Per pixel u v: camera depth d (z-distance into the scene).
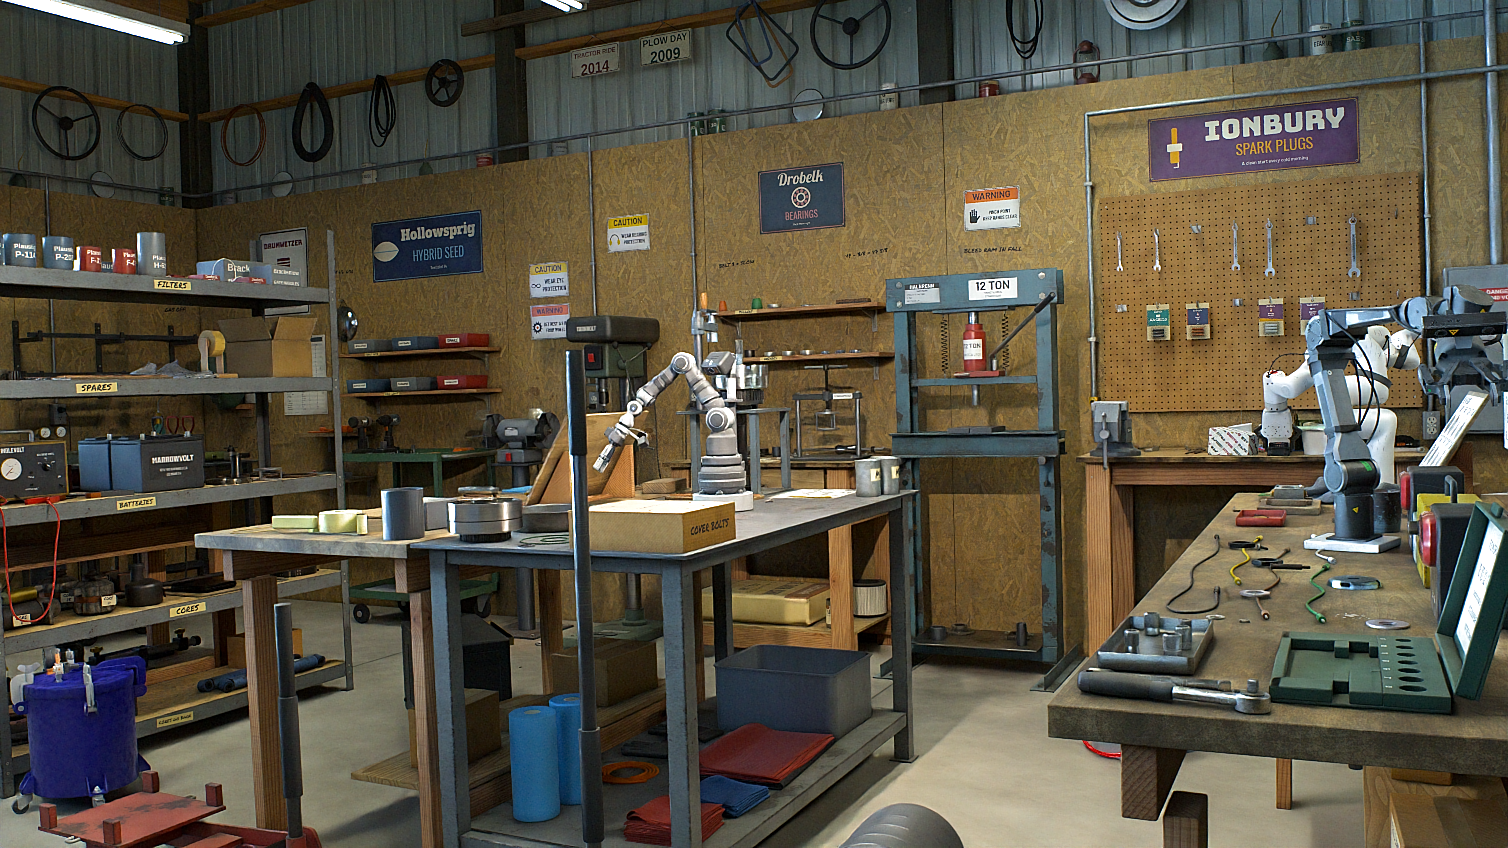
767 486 5.162
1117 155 5.003
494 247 6.469
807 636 5.156
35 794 3.505
